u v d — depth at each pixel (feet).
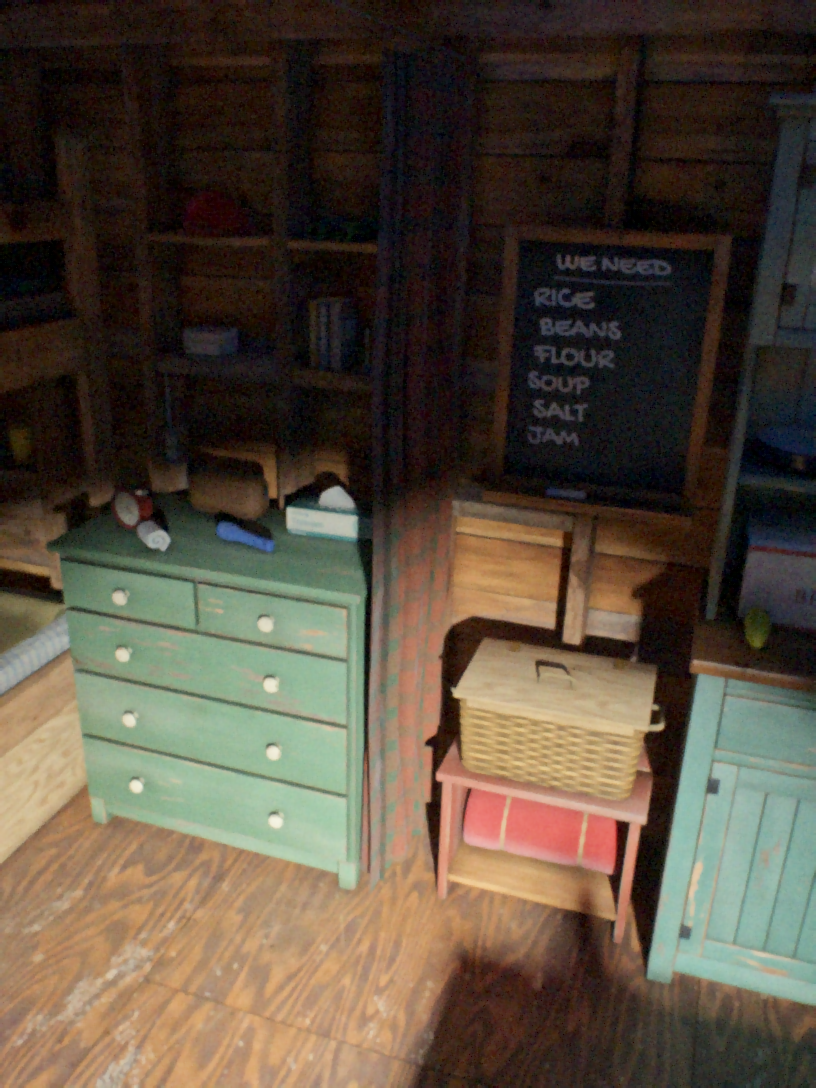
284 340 7.942
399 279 6.029
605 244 6.832
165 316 8.453
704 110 6.776
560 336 7.170
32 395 8.977
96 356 8.411
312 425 8.630
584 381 7.233
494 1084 6.300
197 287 8.566
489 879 7.805
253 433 8.920
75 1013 6.732
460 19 6.494
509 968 7.249
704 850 6.608
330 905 7.831
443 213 6.546
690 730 6.320
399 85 5.514
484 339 7.895
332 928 7.591
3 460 9.601
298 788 7.692
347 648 7.081
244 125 7.898
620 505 7.342
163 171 8.085
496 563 8.589
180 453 8.692
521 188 7.375
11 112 8.048
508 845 7.898
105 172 8.454
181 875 8.110
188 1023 6.689
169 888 7.958
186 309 8.681
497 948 7.437
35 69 8.237
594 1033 6.702
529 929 7.635
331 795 7.615
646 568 8.151
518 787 7.248
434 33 6.592
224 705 7.624
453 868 7.919
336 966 7.224
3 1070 6.271
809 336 5.713
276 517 8.309
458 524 8.573
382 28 6.677
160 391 8.556
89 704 8.111
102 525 8.017
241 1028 6.665
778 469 6.306
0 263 9.190
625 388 7.152
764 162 6.777
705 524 7.851
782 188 5.477
